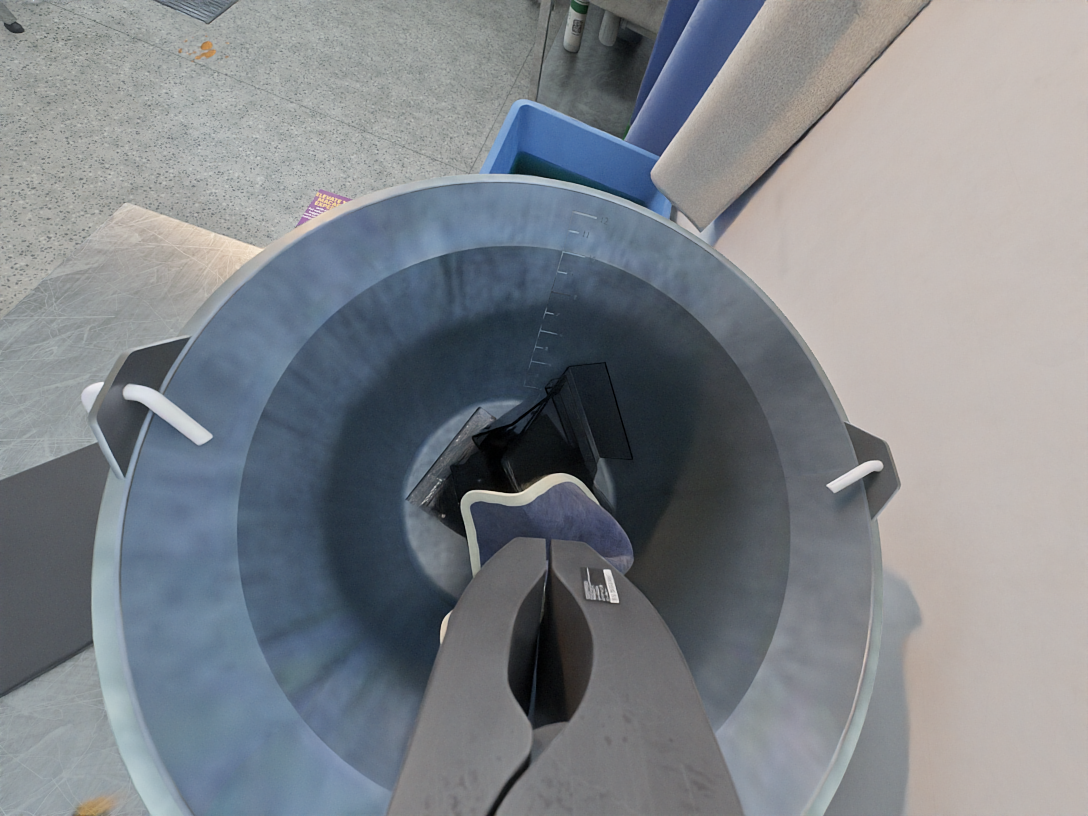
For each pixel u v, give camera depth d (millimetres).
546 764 66
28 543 268
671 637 96
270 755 117
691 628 224
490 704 75
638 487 355
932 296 254
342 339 200
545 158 933
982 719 174
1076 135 207
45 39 1314
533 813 60
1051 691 158
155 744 98
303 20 1665
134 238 373
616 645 92
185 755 102
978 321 223
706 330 247
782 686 166
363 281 192
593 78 1758
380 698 168
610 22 1490
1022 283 209
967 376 220
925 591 208
